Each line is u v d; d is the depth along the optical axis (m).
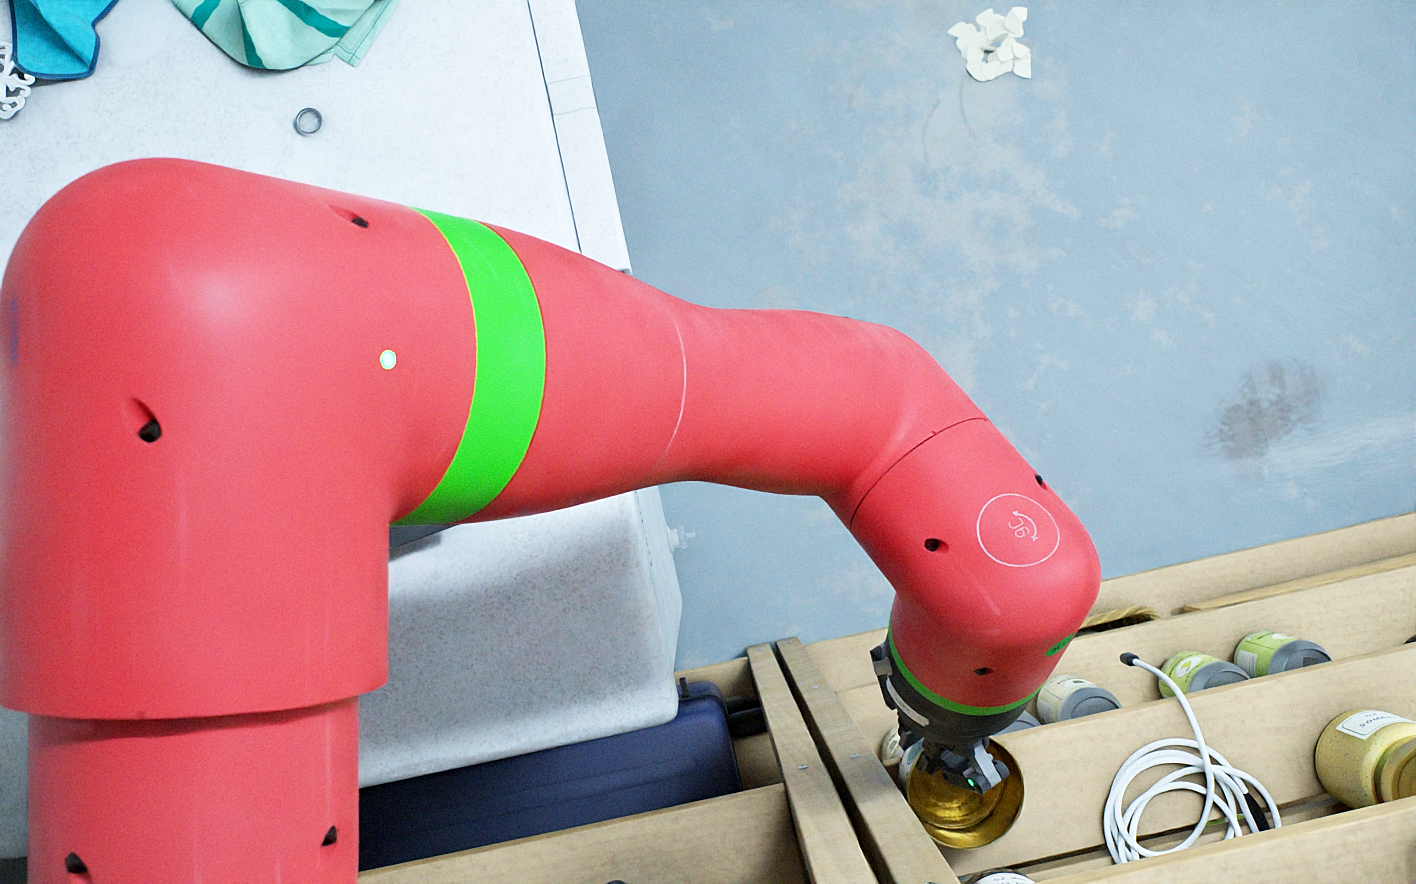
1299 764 1.000
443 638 1.012
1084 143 1.883
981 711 0.748
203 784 0.373
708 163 1.881
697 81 1.886
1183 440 1.869
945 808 0.996
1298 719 1.001
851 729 1.147
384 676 0.424
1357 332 1.875
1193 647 1.361
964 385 1.871
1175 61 1.888
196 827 0.372
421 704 1.010
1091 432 1.869
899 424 0.694
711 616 1.859
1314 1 1.891
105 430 0.362
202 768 0.373
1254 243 1.879
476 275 0.450
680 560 1.862
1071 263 1.877
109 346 0.363
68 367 0.365
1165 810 0.998
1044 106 1.885
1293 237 1.879
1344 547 1.764
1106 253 1.878
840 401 0.651
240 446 0.371
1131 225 1.879
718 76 1.886
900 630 0.741
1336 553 1.764
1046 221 1.879
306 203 0.411
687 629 1.859
